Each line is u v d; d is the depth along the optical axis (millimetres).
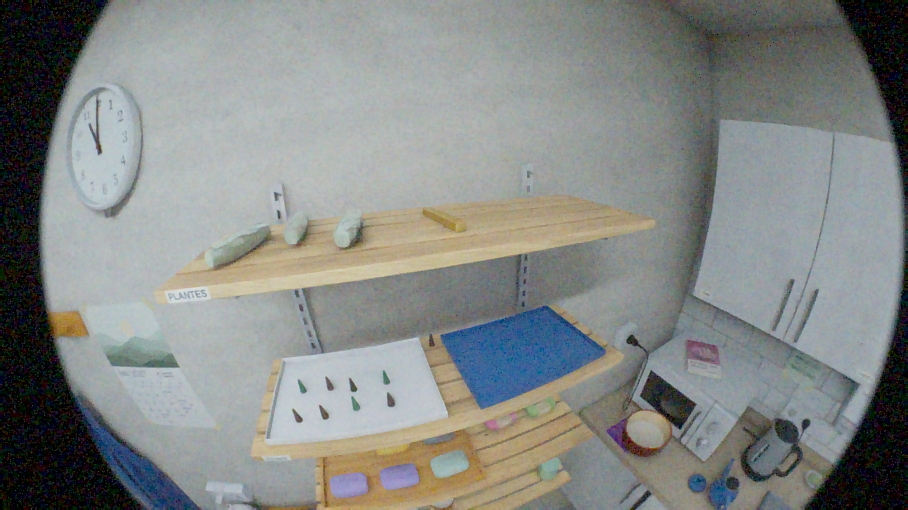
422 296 599
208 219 391
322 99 423
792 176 454
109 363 301
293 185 445
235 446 504
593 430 928
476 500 629
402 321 598
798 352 559
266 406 362
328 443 321
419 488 463
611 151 688
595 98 627
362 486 433
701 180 922
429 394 436
